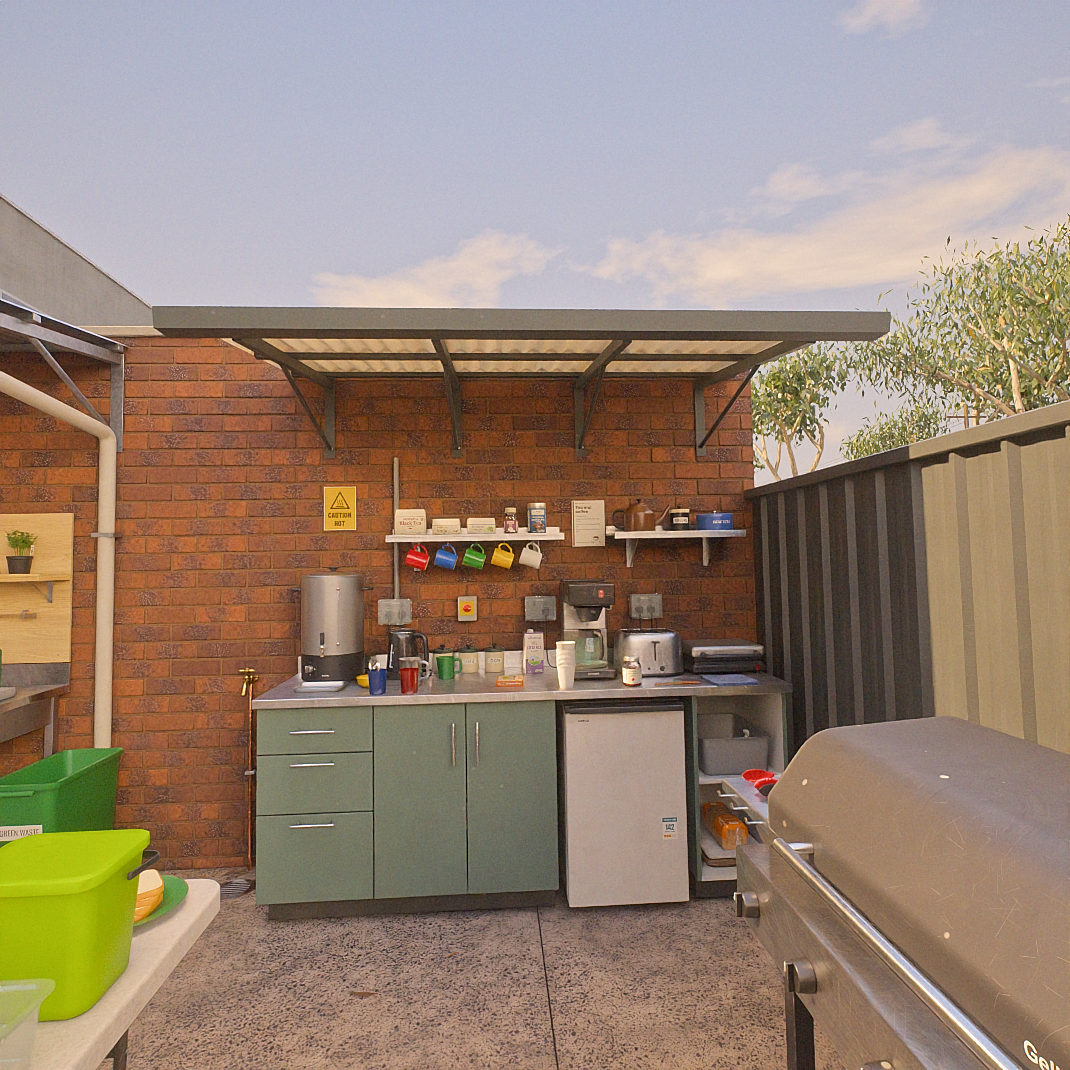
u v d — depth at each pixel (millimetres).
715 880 2716
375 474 3221
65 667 3062
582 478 3294
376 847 2559
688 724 2749
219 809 3091
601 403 3316
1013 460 1643
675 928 2507
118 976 1107
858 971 882
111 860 1068
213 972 2286
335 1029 1996
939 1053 735
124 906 1113
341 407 3230
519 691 2605
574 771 2630
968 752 1096
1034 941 701
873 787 1054
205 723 3103
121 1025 1040
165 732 3095
